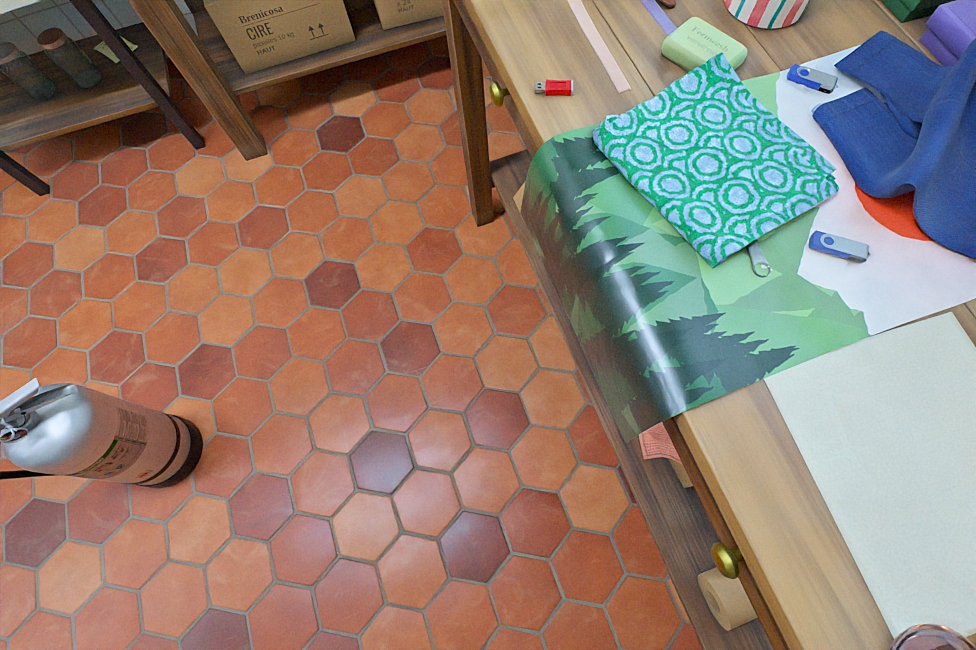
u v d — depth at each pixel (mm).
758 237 488
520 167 1357
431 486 1276
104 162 1684
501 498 1261
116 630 1177
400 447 1314
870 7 621
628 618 1157
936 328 466
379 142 1681
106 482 1302
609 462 1285
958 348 459
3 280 1530
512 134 1680
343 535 1239
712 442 435
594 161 540
